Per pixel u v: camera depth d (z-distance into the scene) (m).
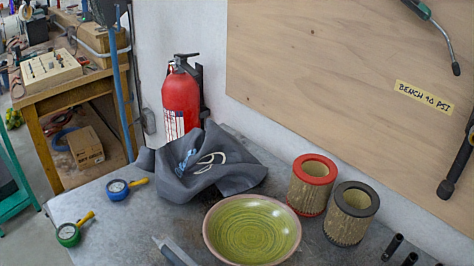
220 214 0.635
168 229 0.627
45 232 1.546
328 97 0.655
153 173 0.778
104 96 2.095
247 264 0.529
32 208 1.692
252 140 0.954
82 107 2.418
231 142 0.777
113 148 1.957
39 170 2.021
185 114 1.005
